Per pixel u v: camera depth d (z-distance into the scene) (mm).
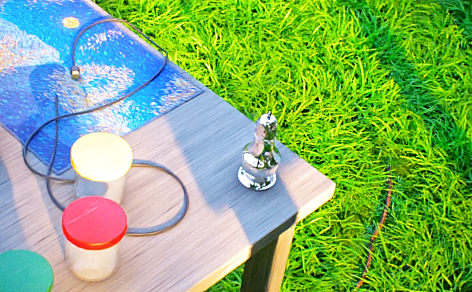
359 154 2623
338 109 2719
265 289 1593
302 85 2752
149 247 1355
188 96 1572
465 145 2675
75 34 1643
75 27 1656
